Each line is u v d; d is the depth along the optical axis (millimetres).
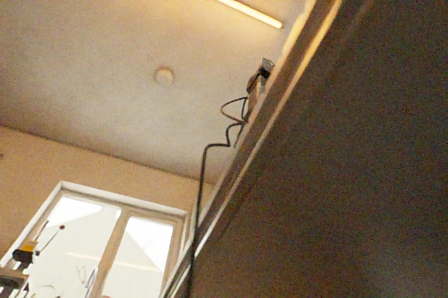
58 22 1893
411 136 348
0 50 2017
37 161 2311
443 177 397
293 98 271
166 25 1908
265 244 512
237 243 509
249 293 652
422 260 552
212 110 2356
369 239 502
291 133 299
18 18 1876
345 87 304
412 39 270
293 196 423
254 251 528
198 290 640
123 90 2231
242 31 1935
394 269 576
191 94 2256
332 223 469
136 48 2010
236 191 360
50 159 2379
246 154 352
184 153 2672
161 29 1925
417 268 574
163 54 2040
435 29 264
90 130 2490
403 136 348
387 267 571
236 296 662
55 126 2460
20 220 1891
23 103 2306
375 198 427
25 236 1909
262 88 591
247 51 2027
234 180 379
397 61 285
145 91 2237
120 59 2064
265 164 337
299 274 590
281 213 451
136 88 2219
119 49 2015
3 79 2166
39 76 2150
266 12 1856
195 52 2031
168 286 628
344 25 228
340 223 469
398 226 476
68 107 2333
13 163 2208
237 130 2494
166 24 1904
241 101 2300
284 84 289
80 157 2527
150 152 2662
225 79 2171
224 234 425
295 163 378
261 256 540
